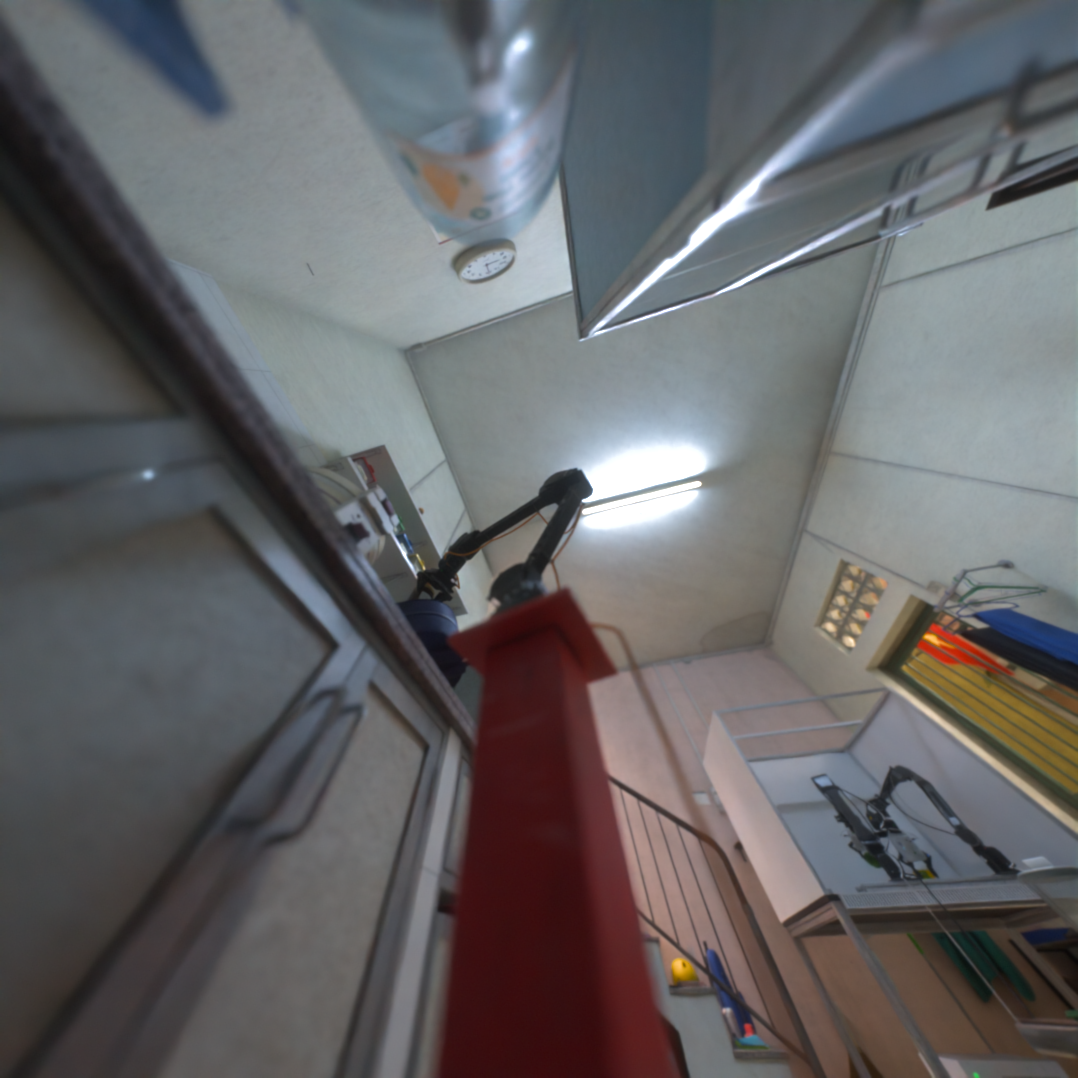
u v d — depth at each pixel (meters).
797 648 3.503
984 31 0.157
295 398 1.042
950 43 0.158
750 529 3.106
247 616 0.269
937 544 1.997
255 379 0.888
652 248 0.407
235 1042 0.201
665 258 0.385
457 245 1.055
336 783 0.319
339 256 0.916
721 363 2.298
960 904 1.246
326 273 0.981
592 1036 0.119
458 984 0.149
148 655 0.202
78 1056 0.143
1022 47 0.190
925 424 1.918
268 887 0.239
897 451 2.099
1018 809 1.487
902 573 2.242
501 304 1.848
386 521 0.598
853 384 2.279
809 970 1.645
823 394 2.419
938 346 1.780
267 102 0.481
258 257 0.815
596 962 0.133
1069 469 1.435
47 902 0.148
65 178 0.195
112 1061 0.152
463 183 0.301
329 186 0.666
